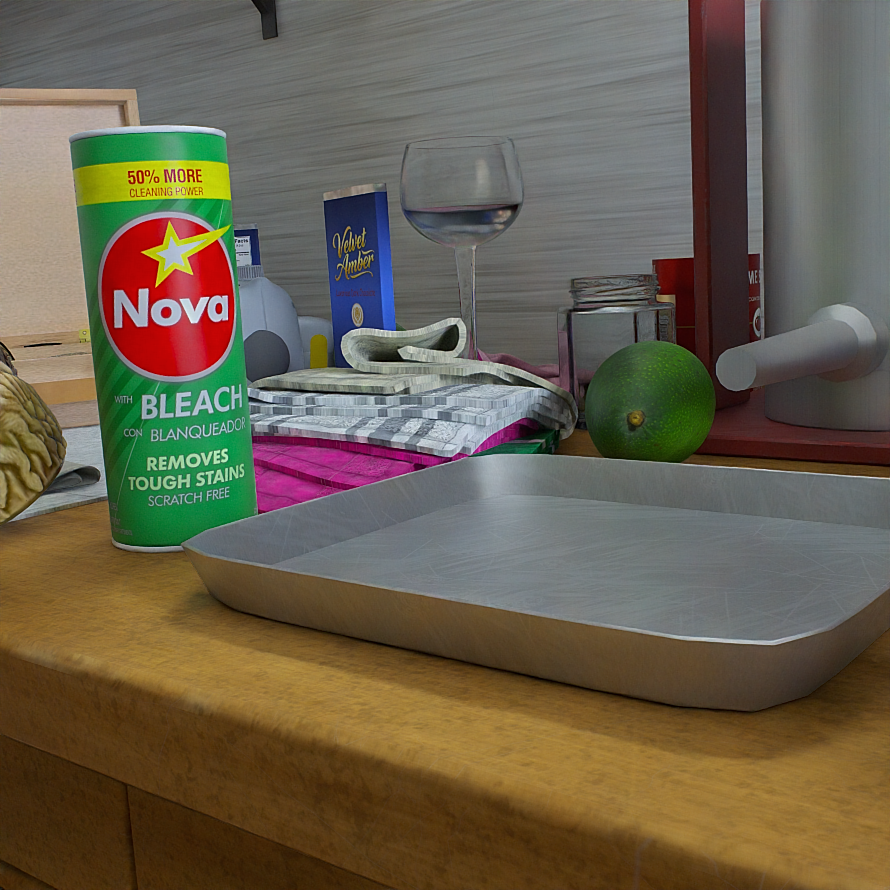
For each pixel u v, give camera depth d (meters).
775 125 0.644
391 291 0.775
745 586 0.380
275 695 0.317
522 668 0.318
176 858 0.426
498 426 0.584
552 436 0.655
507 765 0.265
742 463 0.616
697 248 0.713
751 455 0.628
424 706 0.303
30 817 0.490
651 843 0.233
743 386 0.507
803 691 0.289
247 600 0.387
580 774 0.258
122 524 0.495
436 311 1.184
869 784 0.245
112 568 0.469
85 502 0.607
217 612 0.399
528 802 0.252
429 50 1.136
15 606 0.421
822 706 0.288
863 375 0.612
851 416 0.626
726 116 0.716
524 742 0.277
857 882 0.209
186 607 0.407
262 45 1.278
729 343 0.738
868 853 0.218
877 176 0.598
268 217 1.316
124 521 0.494
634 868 0.234
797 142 0.627
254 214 1.330
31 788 0.485
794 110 0.626
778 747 0.266
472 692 0.311
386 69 1.174
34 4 1.529
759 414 0.708
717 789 0.247
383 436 0.561
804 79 0.617
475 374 0.651
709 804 0.241
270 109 1.286
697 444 0.588
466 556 0.439
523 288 1.112
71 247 1.159
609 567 0.412
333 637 0.364
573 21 1.031
